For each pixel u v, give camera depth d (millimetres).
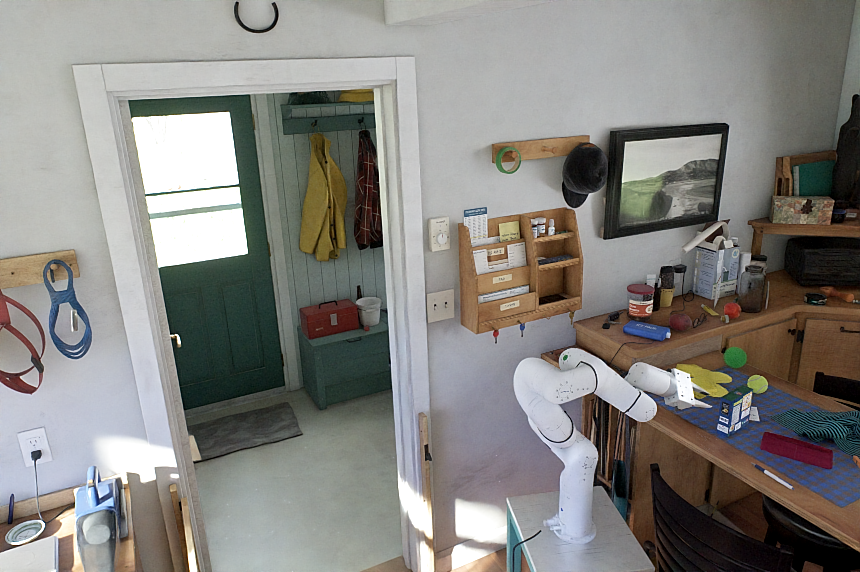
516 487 2798
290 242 4098
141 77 1712
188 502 2112
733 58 2717
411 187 2164
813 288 2969
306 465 3511
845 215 2957
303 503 3196
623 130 2500
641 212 2641
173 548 2112
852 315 2736
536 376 1628
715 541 1576
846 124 2891
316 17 1892
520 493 2819
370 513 3103
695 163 2708
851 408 2144
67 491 1907
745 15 2683
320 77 1929
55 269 1735
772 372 2813
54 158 1682
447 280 2348
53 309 1719
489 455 2674
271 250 4054
